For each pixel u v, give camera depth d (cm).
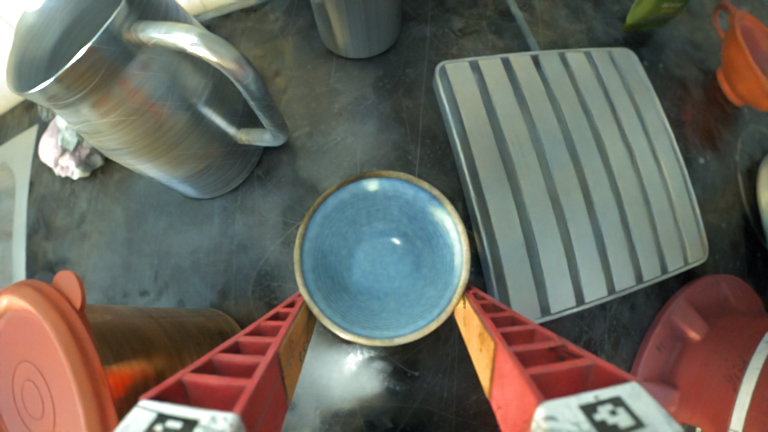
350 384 22.1
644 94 23.5
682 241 22.6
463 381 21.9
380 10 22.2
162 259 24.5
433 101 26.3
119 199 25.8
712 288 20.8
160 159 17.2
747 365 13.2
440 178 24.9
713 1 29.1
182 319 16.9
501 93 23.8
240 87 13.1
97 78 11.0
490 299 14.7
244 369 10.5
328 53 27.7
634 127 22.9
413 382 22.0
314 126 26.2
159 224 25.1
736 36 19.9
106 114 12.8
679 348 19.9
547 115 23.3
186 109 16.0
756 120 25.1
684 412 16.5
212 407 9.2
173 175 19.5
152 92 13.8
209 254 24.4
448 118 23.7
